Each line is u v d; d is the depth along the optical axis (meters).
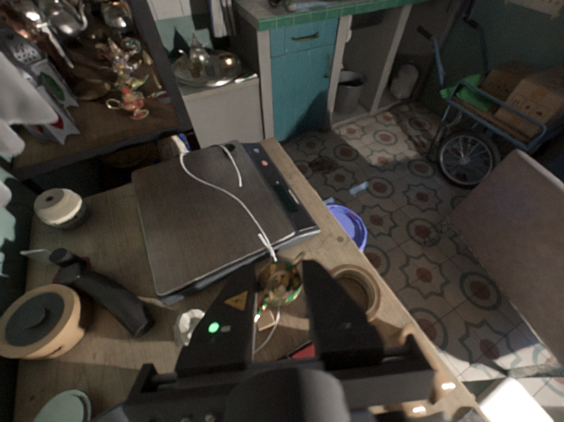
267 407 0.094
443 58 1.983
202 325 0.149
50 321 0.366
